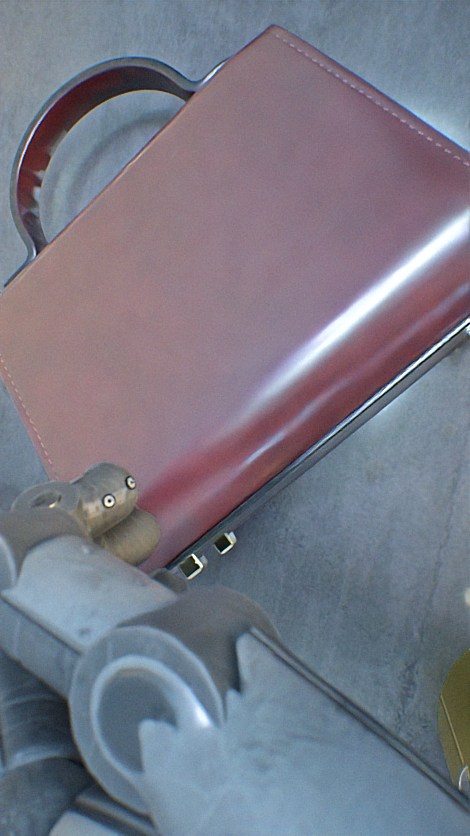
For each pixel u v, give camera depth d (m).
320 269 0.204
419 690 0.298
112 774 0.072
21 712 0.086
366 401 0.213
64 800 0.076
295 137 0.216
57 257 0.248
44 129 0.284
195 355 0.217
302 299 0.205
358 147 0.206
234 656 0.074
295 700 0.069
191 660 0.068
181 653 0.069
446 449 0.288
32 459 0.331
